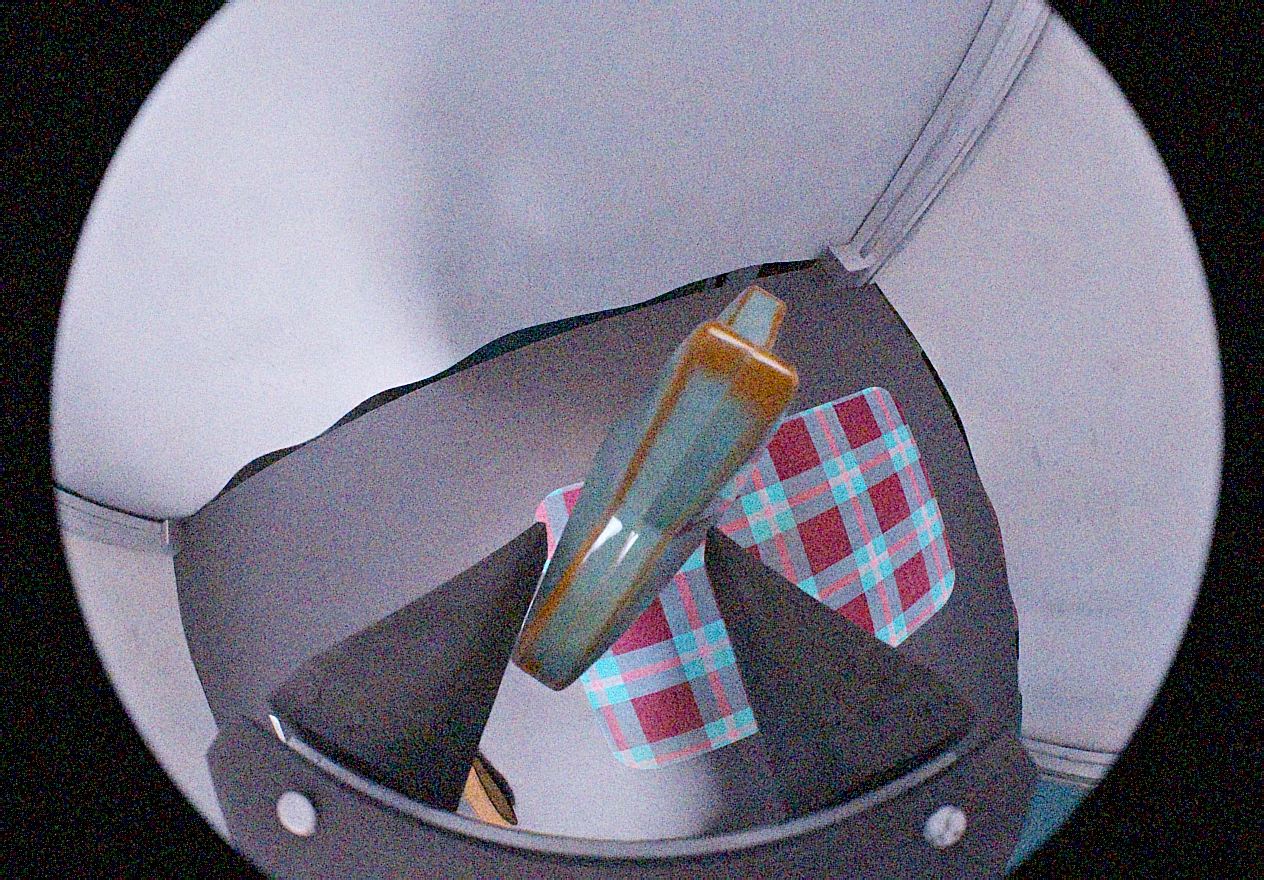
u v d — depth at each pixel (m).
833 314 0.307
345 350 0.189
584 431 0.253
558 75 0.100
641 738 0.178
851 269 0.286
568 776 0.164
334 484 0.223
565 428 0.253
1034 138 0.074
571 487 0.236
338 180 0.094
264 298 0.114
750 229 0.263
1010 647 0.189
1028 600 0.186
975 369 0.245
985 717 0.159
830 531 0.234
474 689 0.051
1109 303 0.075
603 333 0.281
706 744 0.177
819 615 0.065
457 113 0.101
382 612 0.195
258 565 0.185
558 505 0.232
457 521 0.225
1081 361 0.119
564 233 0.197
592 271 0.239
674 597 0.215
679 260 0.265
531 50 0.084
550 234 0.194
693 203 0.210
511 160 0.137
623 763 0.171
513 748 0.169
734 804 0.155
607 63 0.099
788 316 0.301
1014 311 0.179
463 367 0.578
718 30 0.091
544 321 0.280
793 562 0.226
